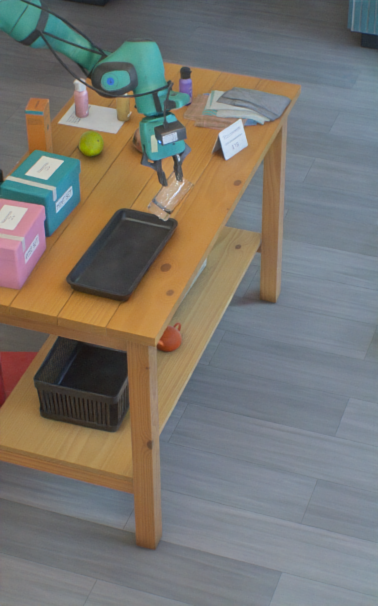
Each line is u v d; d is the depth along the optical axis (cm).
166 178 376.7
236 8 624.2
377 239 485.5
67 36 343.9
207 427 412.0
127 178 376.8
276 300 458.1
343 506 386.8
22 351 439.7
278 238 442.2
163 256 349.0
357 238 486.1
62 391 370.6
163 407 383.5
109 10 623.5
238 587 364.5
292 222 493.9
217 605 359.9
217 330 447.2
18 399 386.5
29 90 568.1
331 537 377.9
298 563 370.8
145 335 324.8
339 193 508.0
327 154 528.7
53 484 394.1
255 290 463.4
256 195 507.4
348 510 385.6
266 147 390.0
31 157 361.6
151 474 357.0
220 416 415.6
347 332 445.9
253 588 364.2
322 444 406.0
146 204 367.0
